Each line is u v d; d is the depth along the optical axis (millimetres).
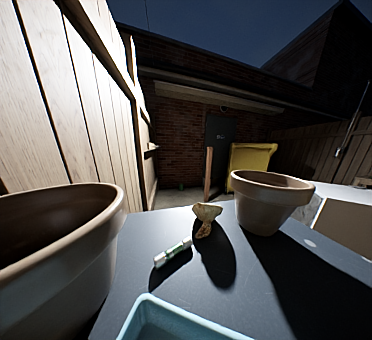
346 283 97
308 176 2229
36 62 171
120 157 513
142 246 134
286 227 173
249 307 82
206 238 150
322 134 1962
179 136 2399
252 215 144
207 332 61
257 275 104
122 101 552
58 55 209
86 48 291
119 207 71
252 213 143
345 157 1730
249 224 154
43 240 86
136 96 697
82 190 103
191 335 63
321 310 80
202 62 2094
